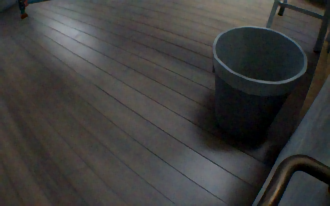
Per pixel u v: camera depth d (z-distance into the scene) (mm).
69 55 1136
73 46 1199
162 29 1206
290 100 768
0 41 1466
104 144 722
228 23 1193
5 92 988
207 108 786
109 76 967
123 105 837
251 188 568
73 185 624
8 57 1247
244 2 1386
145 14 1370
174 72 940
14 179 643
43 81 1005
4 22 1783
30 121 828
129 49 1100
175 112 788
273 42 610
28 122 825
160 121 767
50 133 775
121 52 1089
